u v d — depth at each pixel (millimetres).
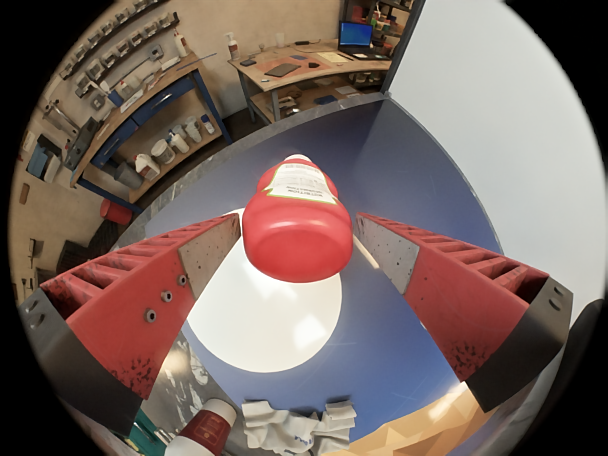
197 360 227
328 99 1163
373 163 332
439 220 309
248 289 266
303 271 97
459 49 121
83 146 317
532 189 154
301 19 729
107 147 472
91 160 408
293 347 246
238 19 531
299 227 75
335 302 267
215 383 217
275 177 128
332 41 857
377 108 383
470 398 189
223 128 1109
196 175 315
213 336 242
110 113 447
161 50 406
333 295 270
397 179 326
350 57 753
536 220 163
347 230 87
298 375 233
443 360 236
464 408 179
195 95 1013
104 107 397
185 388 203
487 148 237
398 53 252
